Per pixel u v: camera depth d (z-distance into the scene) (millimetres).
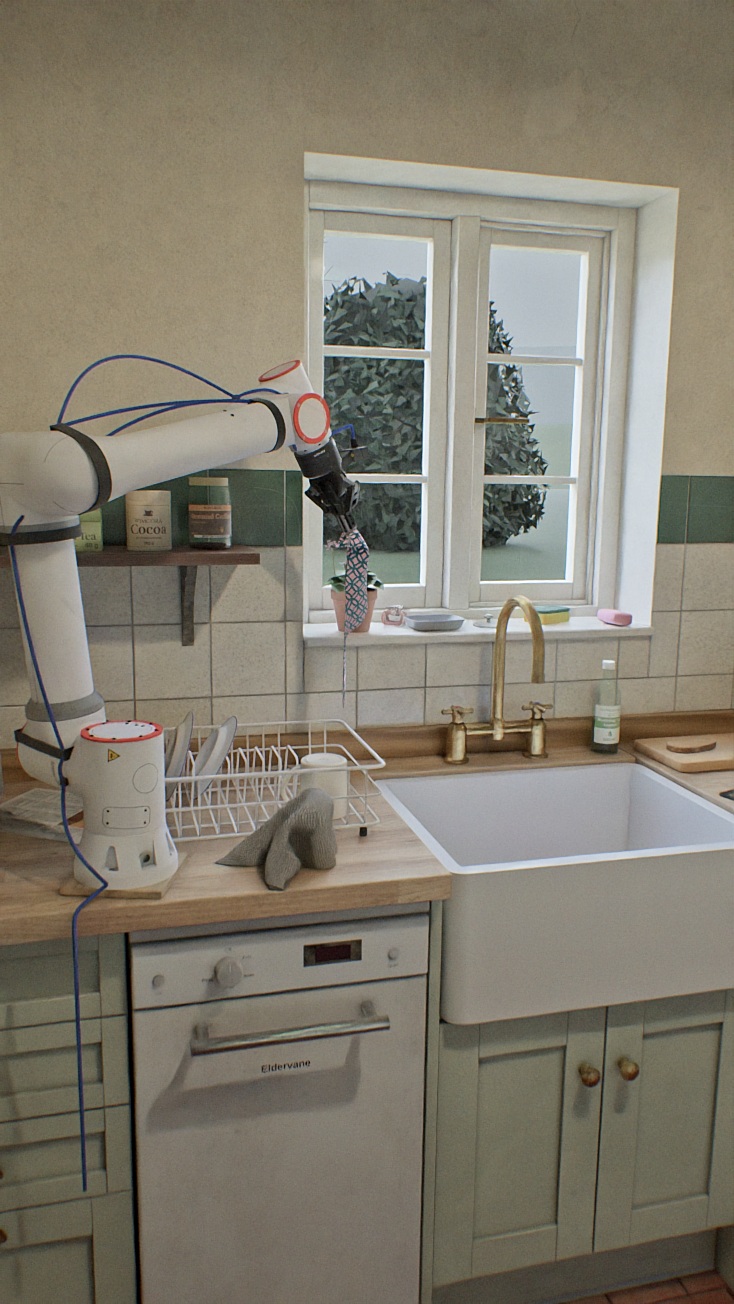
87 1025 1429
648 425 2228
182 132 1817
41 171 1769
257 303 1904
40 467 1312
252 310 1903
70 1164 1468
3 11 1711
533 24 1947
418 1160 1599
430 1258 1653
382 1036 1543
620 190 2104
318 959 1487
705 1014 1725
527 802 2051
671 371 2150
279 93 1849
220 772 1816
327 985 1500
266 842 1519
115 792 1387
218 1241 1531
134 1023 1436
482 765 2058
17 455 1343
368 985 1522
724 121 2083
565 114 1994
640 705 2275
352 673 2082
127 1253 1508
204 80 1812
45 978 1409
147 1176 1481
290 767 2027
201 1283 1536
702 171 2089
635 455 2286
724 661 2312
